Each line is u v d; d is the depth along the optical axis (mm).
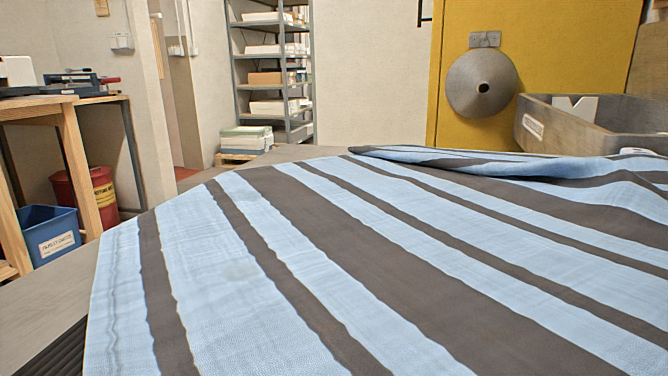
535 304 161
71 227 1823
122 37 2106
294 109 4473
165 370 128
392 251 210
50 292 185
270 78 4207
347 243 220
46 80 2135
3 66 1602
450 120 1105
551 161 309
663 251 202
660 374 123
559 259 197
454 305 162
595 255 200
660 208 242
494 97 998
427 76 1771
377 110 1887
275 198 298
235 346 141
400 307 162
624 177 263
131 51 2172
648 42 840
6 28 2037
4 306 175
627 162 367
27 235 1623
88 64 2285
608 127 962
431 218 253
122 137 2390
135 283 184
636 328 145
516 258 199
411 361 132
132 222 262
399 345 140
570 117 571
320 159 428
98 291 179
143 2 2151
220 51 4002
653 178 333
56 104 1674
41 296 182
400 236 228
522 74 1015
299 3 4936
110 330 150
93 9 2153
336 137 1993
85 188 1834
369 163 406
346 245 218
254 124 4845
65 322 163
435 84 1087
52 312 170
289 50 4246
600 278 179
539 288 172
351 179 342
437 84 1086
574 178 304
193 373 128
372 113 1899
